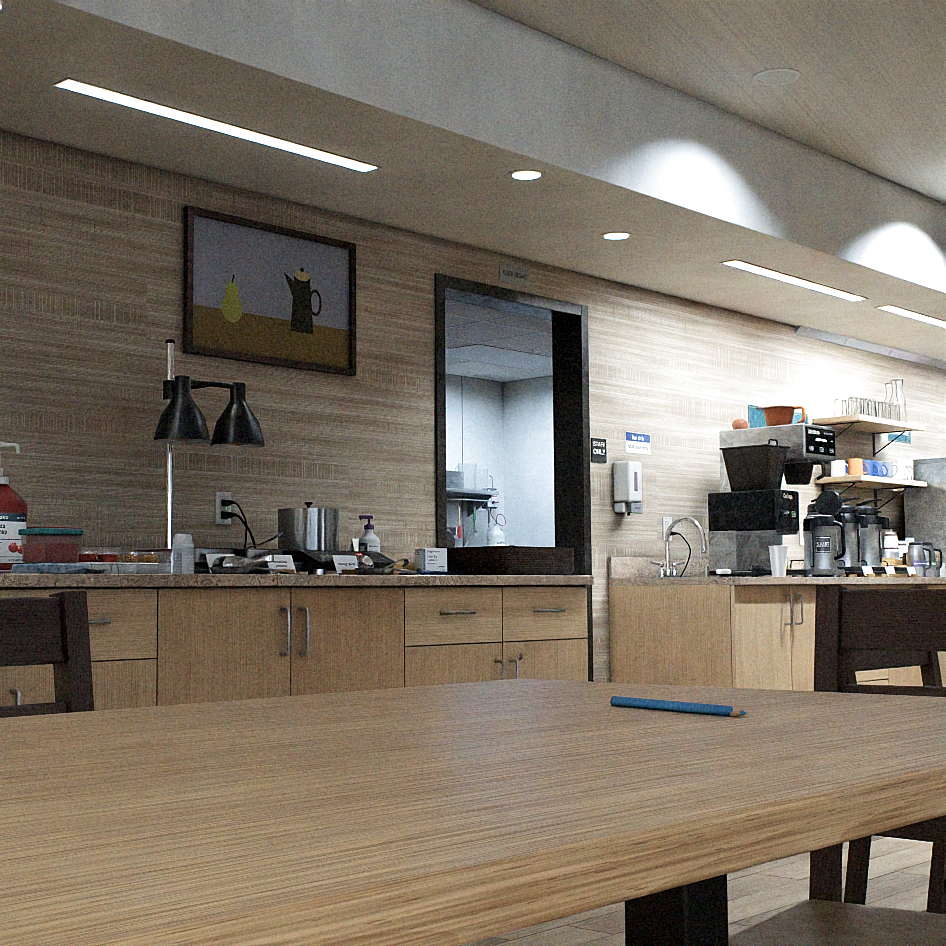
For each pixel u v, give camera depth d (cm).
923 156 649.0
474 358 1197.1
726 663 628.3
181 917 49.2
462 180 518.8
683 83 552.8
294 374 541.1
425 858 59.7
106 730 117.1
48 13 366.6
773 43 513.0
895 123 602.6
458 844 62.9
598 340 678.9
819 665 197.9
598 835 64.9
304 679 422.7
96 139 468.5
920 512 862.7
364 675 440.1
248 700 148.6
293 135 466.1
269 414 531.2
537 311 656.4
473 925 57.7
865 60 530.3
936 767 88.7
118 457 482.8
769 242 615.6
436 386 595.6
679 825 68.5
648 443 702.7
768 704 137.7
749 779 83.6
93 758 97.2
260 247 531.5
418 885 55.6
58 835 66.2
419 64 454.3
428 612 461.9
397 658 450.7
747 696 148.2
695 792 78.4
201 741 107.8
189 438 435.4
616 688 161.9
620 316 692.7
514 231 593.1
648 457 702.5
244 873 56.8
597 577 667.6
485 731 113.6
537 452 1306.3
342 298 559.9
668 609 649.9
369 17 439.4
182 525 500.0
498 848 61.9
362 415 565.3
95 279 480.4
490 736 109.6
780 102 575.3
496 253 629.3
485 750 100.0
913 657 332.5
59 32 379.1
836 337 841.5
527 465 1313.4
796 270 670.3
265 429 529.4
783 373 799.9
